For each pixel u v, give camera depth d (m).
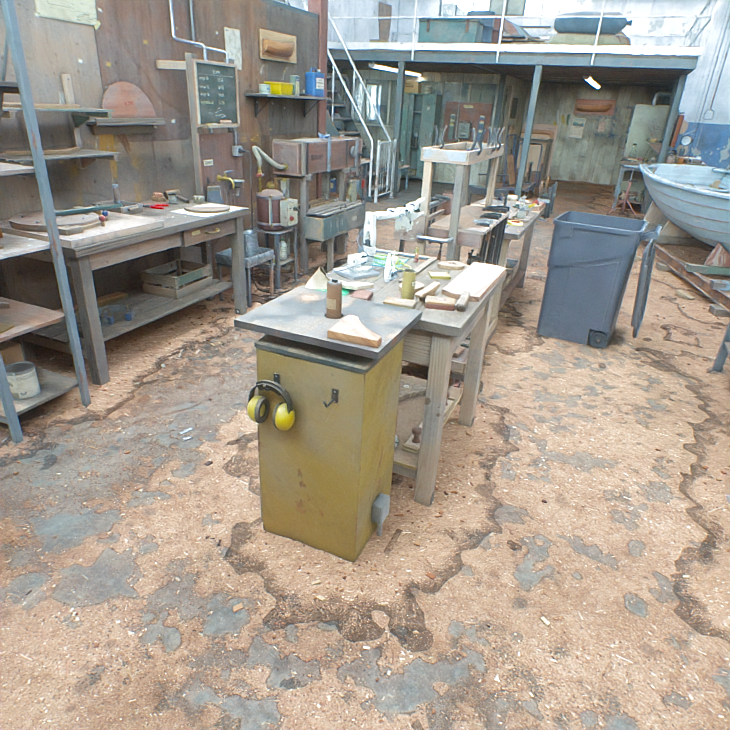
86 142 3.526
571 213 4.264
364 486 1.934
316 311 1.884
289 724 1.511
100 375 3.114
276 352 1.790
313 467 1.927
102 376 3.129
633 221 4.080
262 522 2.217
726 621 1.887
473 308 2.117
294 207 4.761
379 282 2.361
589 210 9.872
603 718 1.569
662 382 3.588
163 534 2.134
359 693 1.600
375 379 1.788
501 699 1.605
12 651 1.664
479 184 12.045
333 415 1.800
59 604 1.823
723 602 1.955
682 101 12.669
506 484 2.528
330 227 5.126
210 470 2.511
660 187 6.275
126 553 2.037
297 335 1.698
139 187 3.998
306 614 1.836
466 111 11.572
